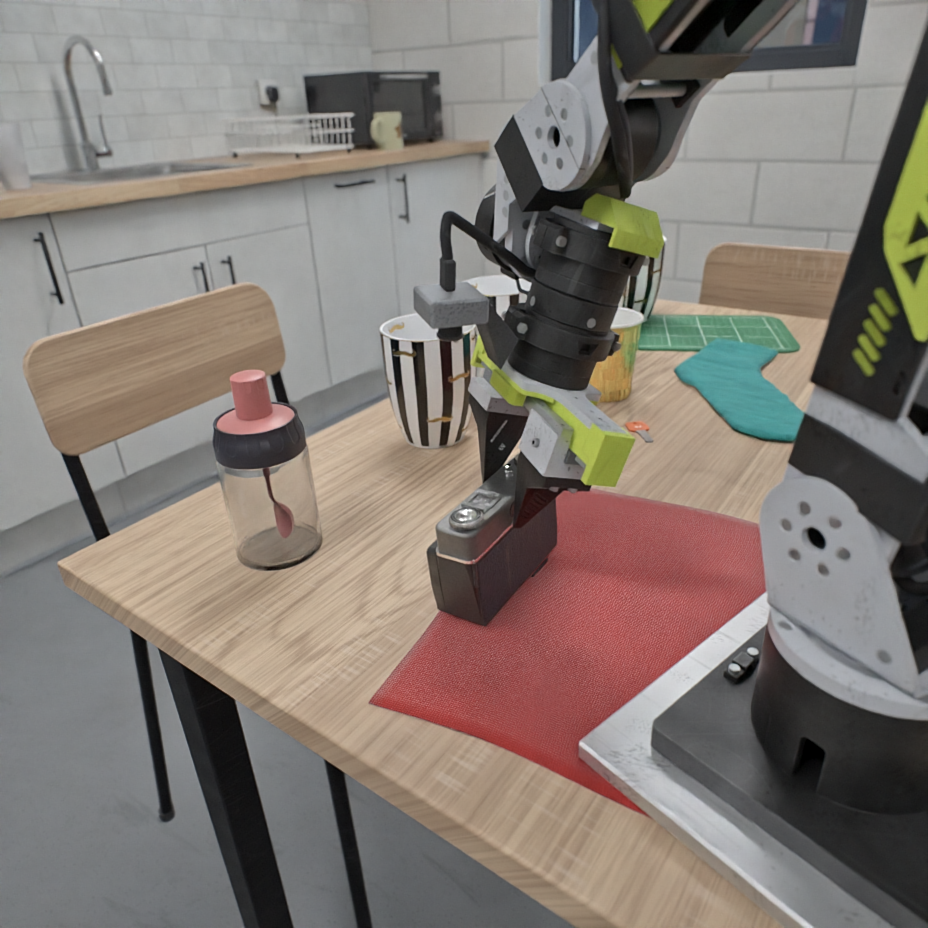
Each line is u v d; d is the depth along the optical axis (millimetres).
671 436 743
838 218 2288
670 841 343
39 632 1636
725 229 2506
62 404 869
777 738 341
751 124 2331
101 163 2280
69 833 1174
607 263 407
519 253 458
